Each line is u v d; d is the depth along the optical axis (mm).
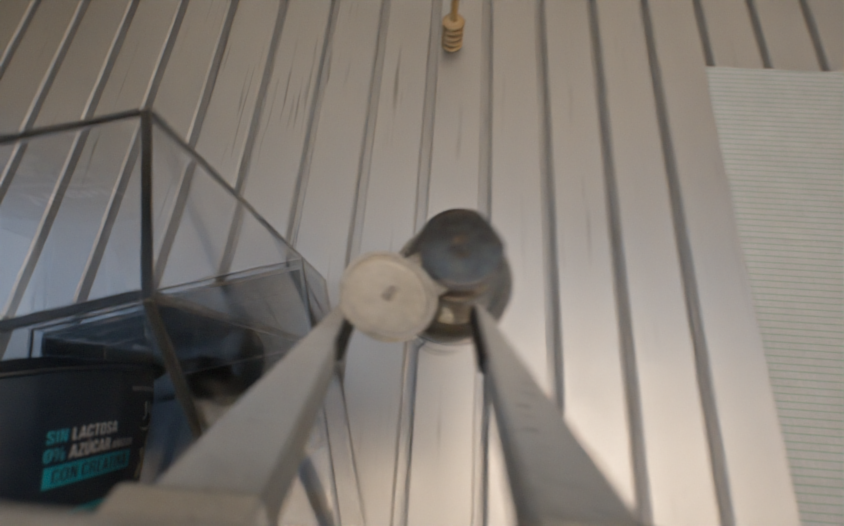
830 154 311
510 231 295
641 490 245
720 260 285
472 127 326
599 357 264
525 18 364
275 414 82
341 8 372
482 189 320
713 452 252
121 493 61
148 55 357
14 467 116
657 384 258
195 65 353
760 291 277
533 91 337
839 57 343
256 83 345
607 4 368
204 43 361
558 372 267
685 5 365
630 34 355
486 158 330
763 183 304
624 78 339
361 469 245
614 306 275
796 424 248
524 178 309
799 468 240
